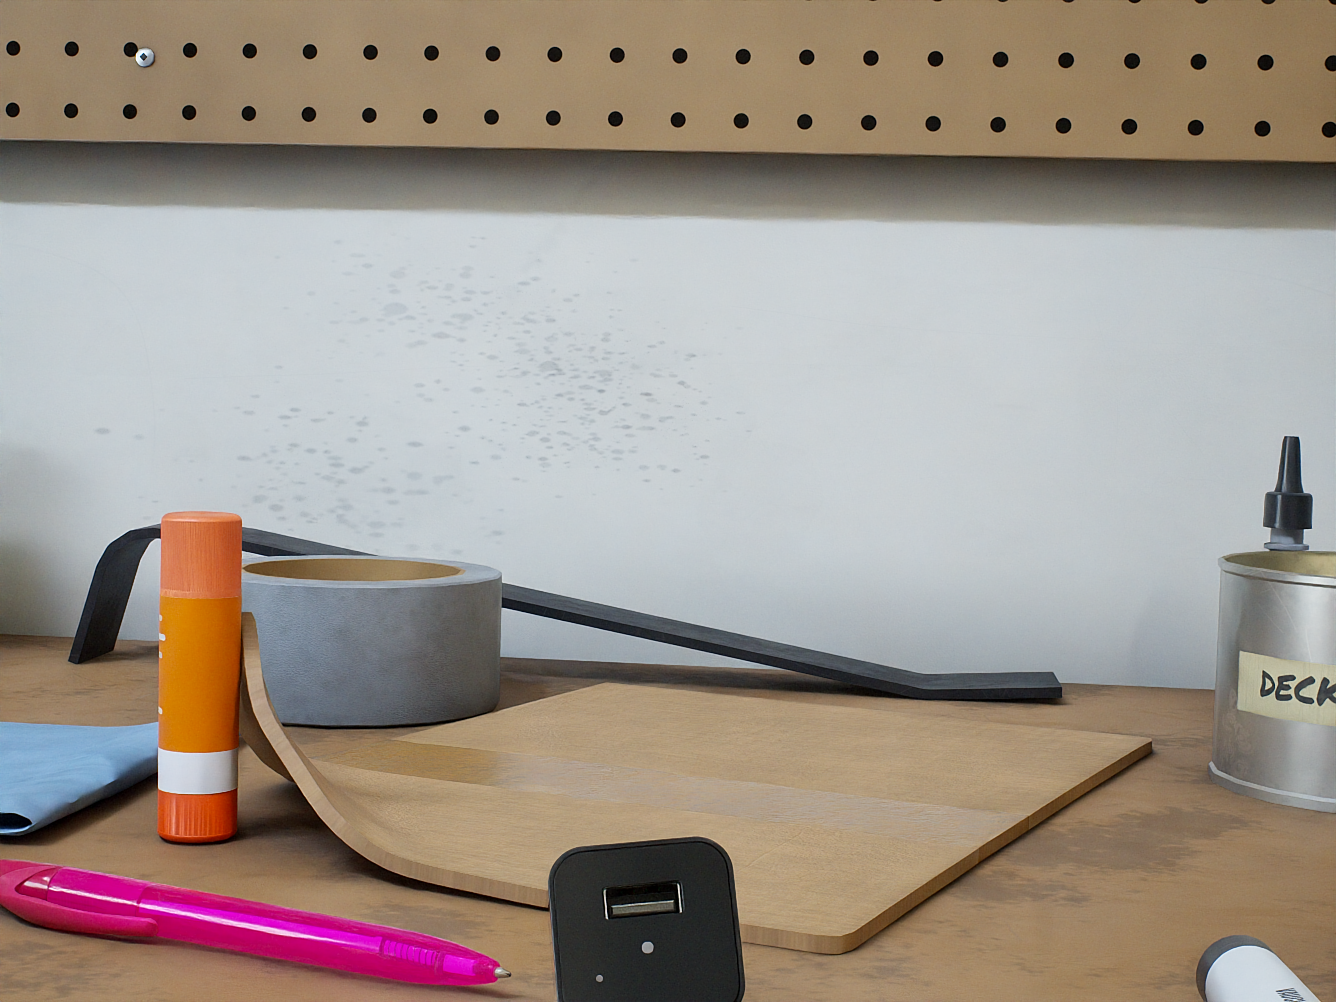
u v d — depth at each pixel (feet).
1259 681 2.187
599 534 3.022
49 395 3.109
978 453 2.951
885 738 2.390
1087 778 2.184
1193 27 2.812
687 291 2.986
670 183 2.980
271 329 3.062
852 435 2.970
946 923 1.669
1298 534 2.681
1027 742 2.382
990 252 2.932
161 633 1.854
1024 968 1.551
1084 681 2.952
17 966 1.486
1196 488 2.917
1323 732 2.133
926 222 2.940
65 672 2.789
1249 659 2.200
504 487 3.035
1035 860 1.889
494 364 3.026
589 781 2.104
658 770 2.167
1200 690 2.910
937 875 1.757
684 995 1.222
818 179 2.955
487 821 1.911
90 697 2.602
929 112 2.860
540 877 1.709
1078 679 2.952
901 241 2.946
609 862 1.243
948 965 1.553
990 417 2.946
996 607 2.960
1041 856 1.905
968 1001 1.467
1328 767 2.132
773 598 2.997
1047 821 2.051
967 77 2.851
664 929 1.233
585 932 1.230
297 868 1.785
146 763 2.073
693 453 2.999
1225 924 1.690
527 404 3.024
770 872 1.750
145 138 2.994
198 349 3.077
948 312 2.944
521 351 3.020
